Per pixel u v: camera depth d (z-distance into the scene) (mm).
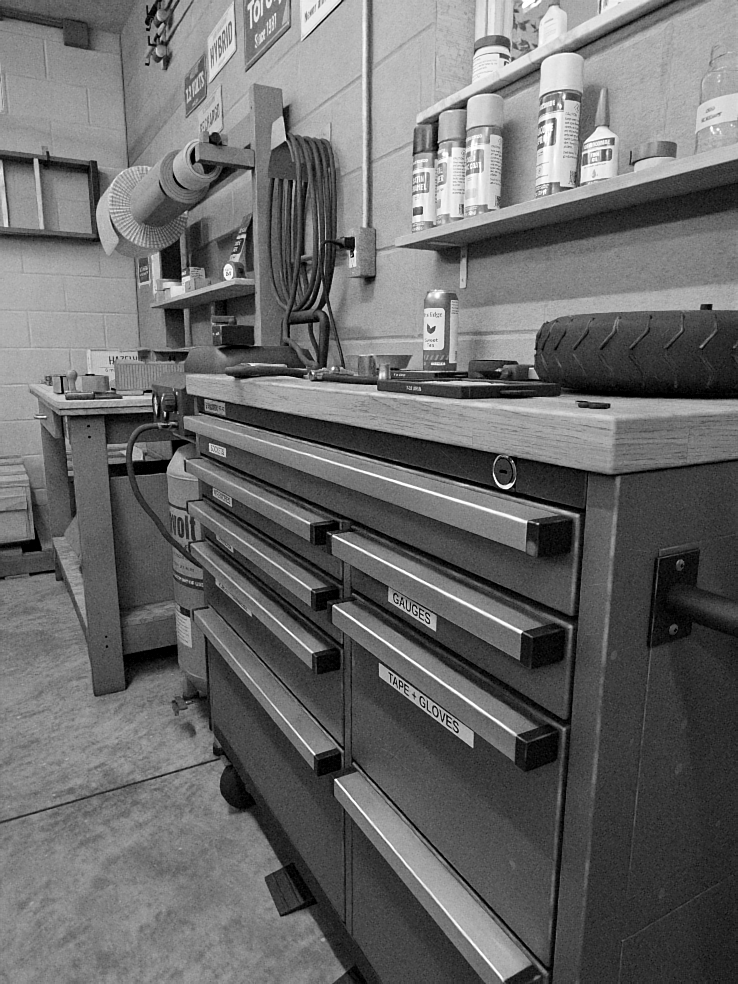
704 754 570
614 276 1024
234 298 2532
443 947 718
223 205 2536
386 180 1547
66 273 3841
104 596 1925
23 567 3012
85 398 1809
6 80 3542
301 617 978
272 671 1125
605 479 467
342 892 945
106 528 1894
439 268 1405
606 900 540
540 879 568
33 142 3650
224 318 1528
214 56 2452
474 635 615
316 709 961
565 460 480
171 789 1548
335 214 1703
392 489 650
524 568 547
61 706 1912
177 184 2321
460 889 671
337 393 780
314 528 822
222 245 2591
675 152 869
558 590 516
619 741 510
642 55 945
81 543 1870
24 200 3678
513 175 1191
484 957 595
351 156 1674
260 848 1363
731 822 613
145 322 3912
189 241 2974
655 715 525
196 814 1463
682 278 926
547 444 494
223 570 1199
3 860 1327
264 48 2059
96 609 1920
